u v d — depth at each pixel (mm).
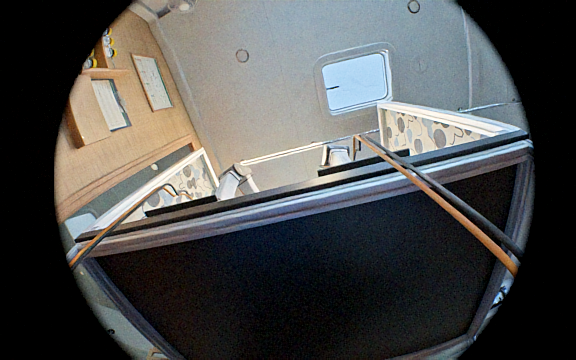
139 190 703
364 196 360
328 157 801
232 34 1235
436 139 722
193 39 1235
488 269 484
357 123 1503
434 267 470
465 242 441
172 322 561
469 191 388
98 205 1831
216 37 1239
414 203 398
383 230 423
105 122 704
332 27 1224
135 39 985
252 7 1155
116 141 797
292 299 507
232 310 527
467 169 344
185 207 471
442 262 464
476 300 539
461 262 467
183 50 1267
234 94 1416
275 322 547
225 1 1116
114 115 793
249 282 482
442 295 516
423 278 484
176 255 450
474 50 1224
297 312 528
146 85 1041
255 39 1255
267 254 447
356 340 592
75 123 571
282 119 1496
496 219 418
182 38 1222
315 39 1258
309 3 1156
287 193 388
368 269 467
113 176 741
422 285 495
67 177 554
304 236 428
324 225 417
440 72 1329
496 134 390
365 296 505
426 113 707
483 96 1382
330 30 1232
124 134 848
